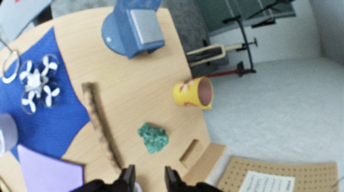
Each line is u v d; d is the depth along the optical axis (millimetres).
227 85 1299
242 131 529
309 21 704
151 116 305
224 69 2329
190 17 1978
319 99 333
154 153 304
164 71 342
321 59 708
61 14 524
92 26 188
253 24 1625
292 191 125
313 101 366
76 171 142
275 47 1525
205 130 493
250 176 275
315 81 486
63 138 144
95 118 186
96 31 198
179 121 380
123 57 252
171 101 358
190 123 420
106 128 219
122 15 184
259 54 1832
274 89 755
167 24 356
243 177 286
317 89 406
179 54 392
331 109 204
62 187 102
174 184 77
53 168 103
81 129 178
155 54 320
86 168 169
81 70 182
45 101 121
